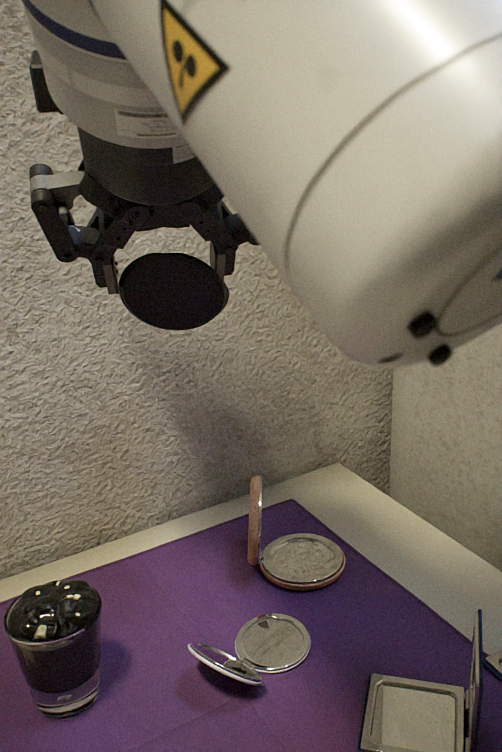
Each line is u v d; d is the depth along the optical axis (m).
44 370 0.606
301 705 0.493
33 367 0.601
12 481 0.622
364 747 0.455
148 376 0.657
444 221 0.144
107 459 0.662
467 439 0.706
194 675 0.520
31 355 0.597
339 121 0.152
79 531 0.670
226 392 0.705
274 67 0.161
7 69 0.525
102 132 0.320
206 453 0.715
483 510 0.709
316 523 0.685
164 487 0.702
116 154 0.346
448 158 0.141
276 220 0.174
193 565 0.634
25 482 0.628
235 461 0.736
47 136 0.552
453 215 0.143
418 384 0.748
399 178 0.146
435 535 0.663
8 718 0.493
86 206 0.583
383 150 0.147
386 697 0.493
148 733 0.477
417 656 0.529
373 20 0.149
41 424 0.619
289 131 0.161
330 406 0.777
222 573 0.624
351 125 0.151
